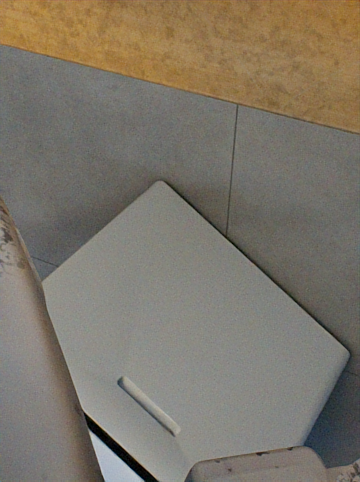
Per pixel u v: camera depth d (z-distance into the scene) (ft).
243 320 4.181
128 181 4.660
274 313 4.327
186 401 3.702
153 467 3.418
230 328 4.103
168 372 3.745
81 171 4.794
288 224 4.282
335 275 4.297
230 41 0.783
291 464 0.411
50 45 0.888
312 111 0.778
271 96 0.791
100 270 3.892
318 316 4.482
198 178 4.415
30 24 0.887
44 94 4.643
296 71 0.766
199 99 4.169
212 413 3.737
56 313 3.620
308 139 3.984
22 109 4.778
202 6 0.779
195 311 4.049
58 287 3.709
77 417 0.303
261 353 4.111
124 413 3.499
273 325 4.271
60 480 0.282
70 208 4.985
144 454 3.432
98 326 3.696
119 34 0.839
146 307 3.904
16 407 0.284
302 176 4.101
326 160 3.993
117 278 3.917
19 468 0.274
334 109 0.766
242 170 4.255
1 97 4.811
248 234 4.438
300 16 0.738
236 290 4.282
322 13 0.727
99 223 4.930
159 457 3.461
